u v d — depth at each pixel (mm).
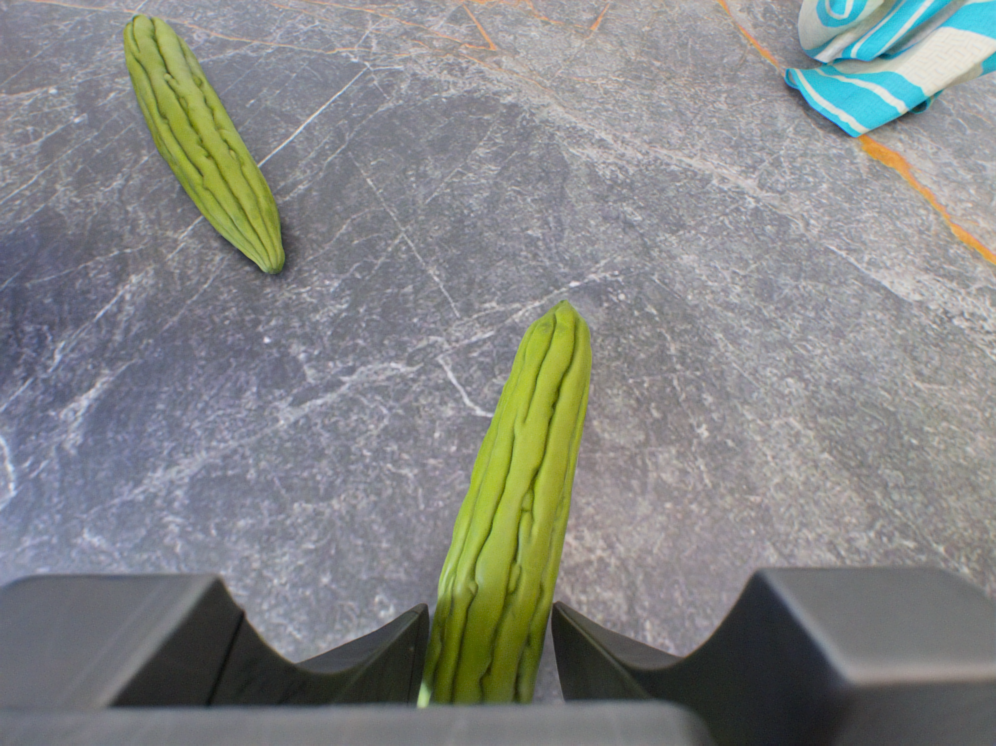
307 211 212
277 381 176
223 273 196
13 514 152
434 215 215
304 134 233
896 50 259
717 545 159
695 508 164
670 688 54
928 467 175
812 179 238
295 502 158
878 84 234
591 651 87
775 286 208
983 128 264
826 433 179
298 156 226
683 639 146
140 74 195
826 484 170
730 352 192
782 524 163
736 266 211
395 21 278
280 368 179
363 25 274
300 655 139
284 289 194
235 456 164
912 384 190
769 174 238
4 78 240
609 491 165
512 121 245
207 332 184
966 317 206
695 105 258
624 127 247
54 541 149
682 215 223
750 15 300
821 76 262
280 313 189
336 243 205
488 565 118
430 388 178
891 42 236
